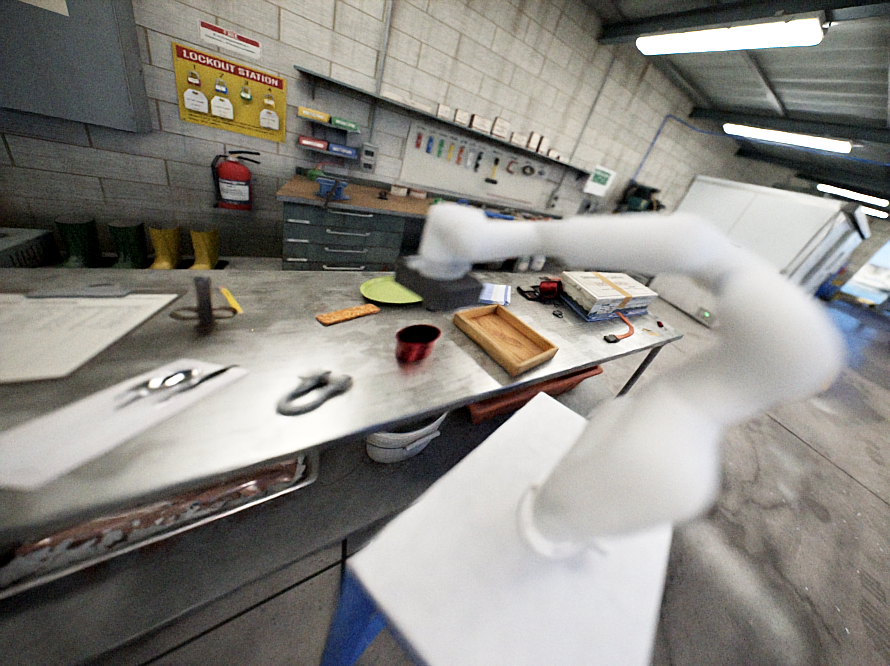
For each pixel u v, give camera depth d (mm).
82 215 1397
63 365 426
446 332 772
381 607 308
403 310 808
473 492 430
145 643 587
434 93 1990
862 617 1012
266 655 613
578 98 2591
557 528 377
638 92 2907
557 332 944
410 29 1741
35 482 313
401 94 1896
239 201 1681
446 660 284
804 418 2116
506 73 2160
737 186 3875
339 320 686
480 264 2655
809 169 3858
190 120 1485
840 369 3326
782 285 226
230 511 646
